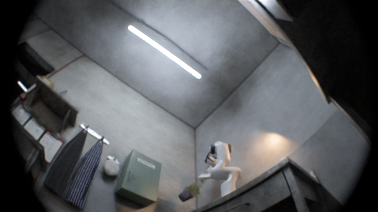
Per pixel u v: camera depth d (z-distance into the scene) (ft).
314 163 3.238
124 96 8.128
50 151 3.418
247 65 8.425
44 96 4.159
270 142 5.084
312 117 4.092
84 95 6.179
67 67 6.317
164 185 5.870
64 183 3.080
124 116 7.167
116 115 6.850
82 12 6.657
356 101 1.273
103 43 7.689
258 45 7.860
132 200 4.429
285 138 4.628
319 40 1.347
